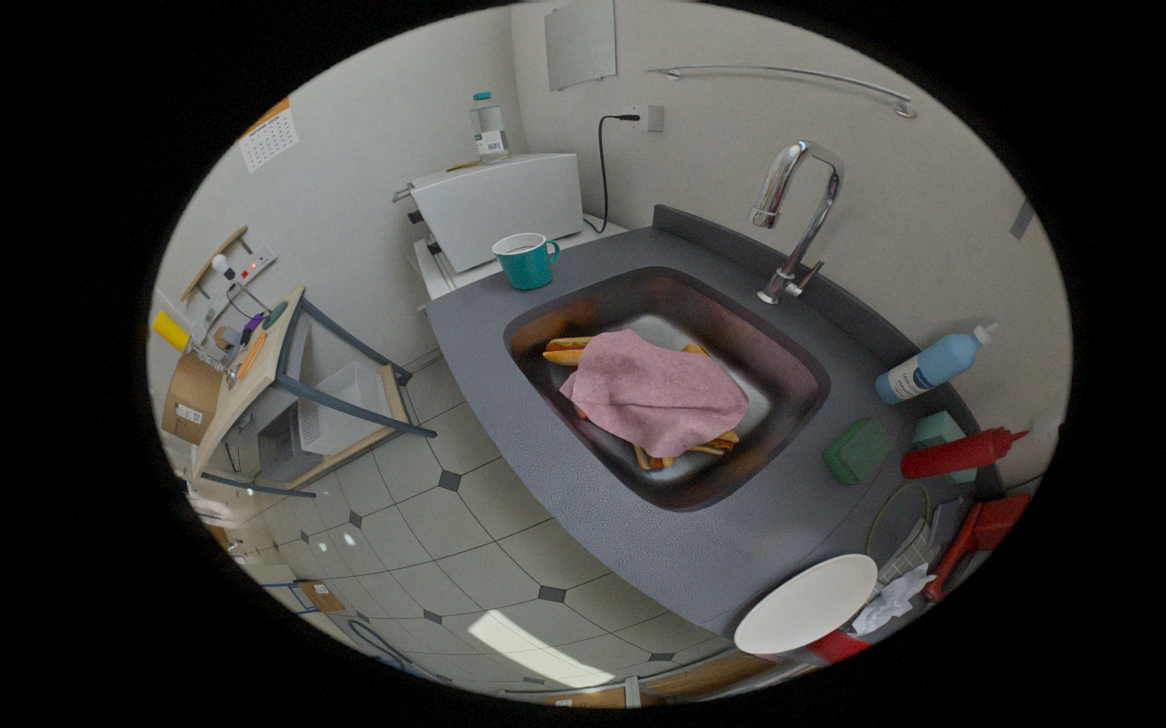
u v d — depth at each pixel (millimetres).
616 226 625
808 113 122
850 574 99
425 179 382
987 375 118
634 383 409
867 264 251
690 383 416
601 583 629
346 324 807
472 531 766
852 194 192
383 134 305
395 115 258
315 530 525
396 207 592
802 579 117
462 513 819
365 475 867
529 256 331
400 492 843
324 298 648
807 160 199
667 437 312
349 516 682
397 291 882
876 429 205
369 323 894
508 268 349
